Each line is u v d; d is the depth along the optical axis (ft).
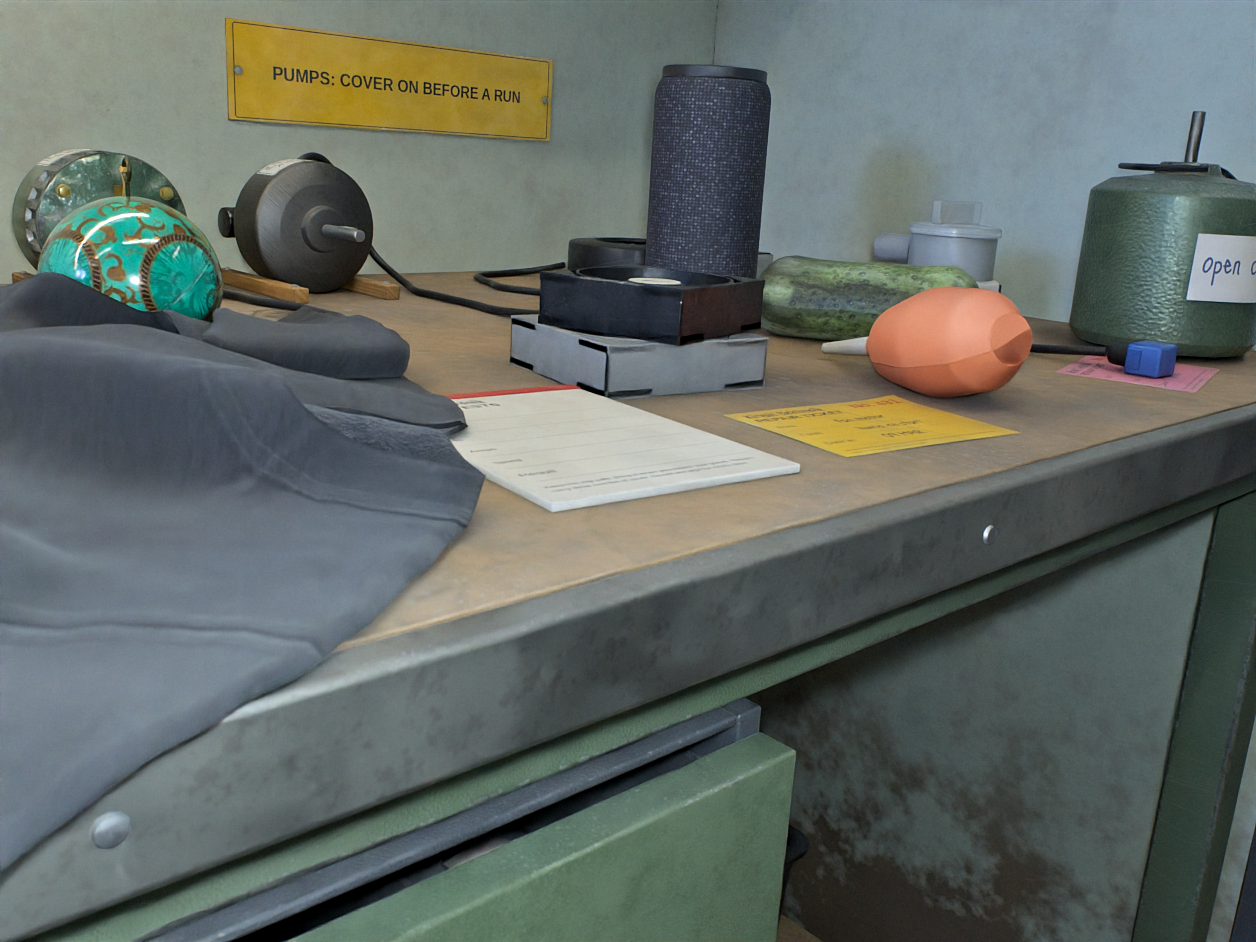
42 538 0.898
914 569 1.227
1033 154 2.997
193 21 2.624
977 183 3.127
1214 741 2.561
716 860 1.168
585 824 1.065
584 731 1.094
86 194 2.208
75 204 2.199
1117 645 3.008
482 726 0.851
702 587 0.989
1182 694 2.601
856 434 1.527
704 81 2.498
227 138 2.738
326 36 2.839
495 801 1.046
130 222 1.572
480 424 1.421
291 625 0.790
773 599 1.064
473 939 0.953
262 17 2.729
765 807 1.207
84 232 1.556
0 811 0.576
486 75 3.177
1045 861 3.253
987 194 3.109
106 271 1.545
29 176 2.268
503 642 0.846
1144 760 2.996
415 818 0.974
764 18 3.590
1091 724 3.093
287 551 0.930
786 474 1.314
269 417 1.082
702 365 1.738
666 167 2.578
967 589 1.553
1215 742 2.560
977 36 3.069
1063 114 2.924
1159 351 2.105
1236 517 2.462
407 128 3.049
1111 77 2.822
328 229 2.514
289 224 2.506
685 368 1.722
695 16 3.663
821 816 3.865
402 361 1.611
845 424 1.586
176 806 0.694
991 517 1.318
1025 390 1.936
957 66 3.124
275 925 1.328
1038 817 3.251
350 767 0.777
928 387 1.787
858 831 3.753
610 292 1.714
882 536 1.168
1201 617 2.546
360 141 2.974
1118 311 2.385
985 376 1.706
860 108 3.372
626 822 1.072
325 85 2.866
